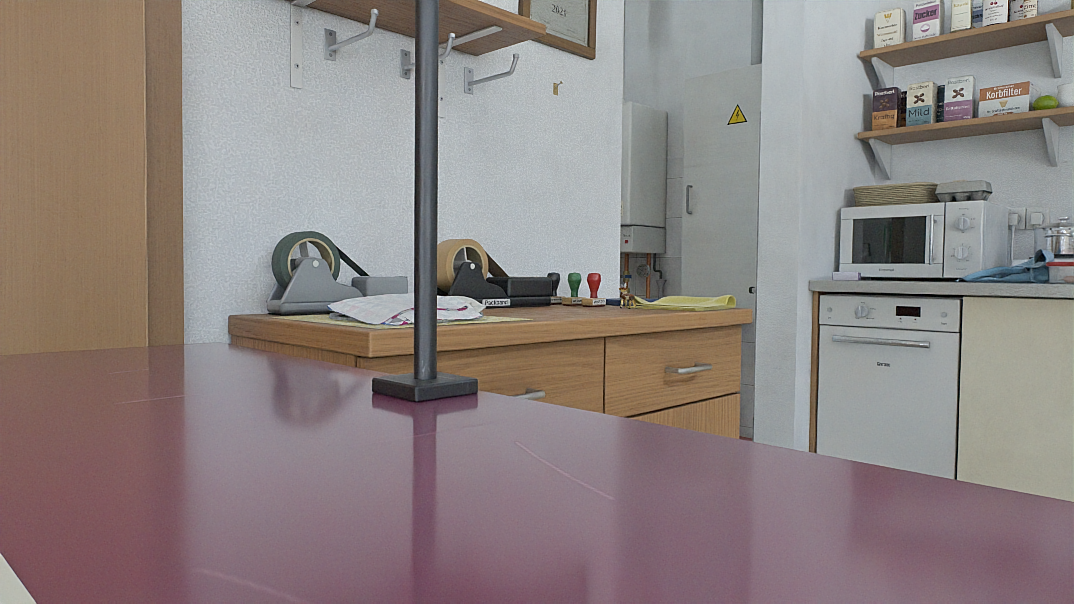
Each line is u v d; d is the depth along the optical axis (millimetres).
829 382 2537
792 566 236
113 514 278
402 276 1239
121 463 351
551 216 1586
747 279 3127
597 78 1682
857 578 227
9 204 861
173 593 211
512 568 232
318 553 242
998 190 2661
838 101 2676
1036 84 2573
